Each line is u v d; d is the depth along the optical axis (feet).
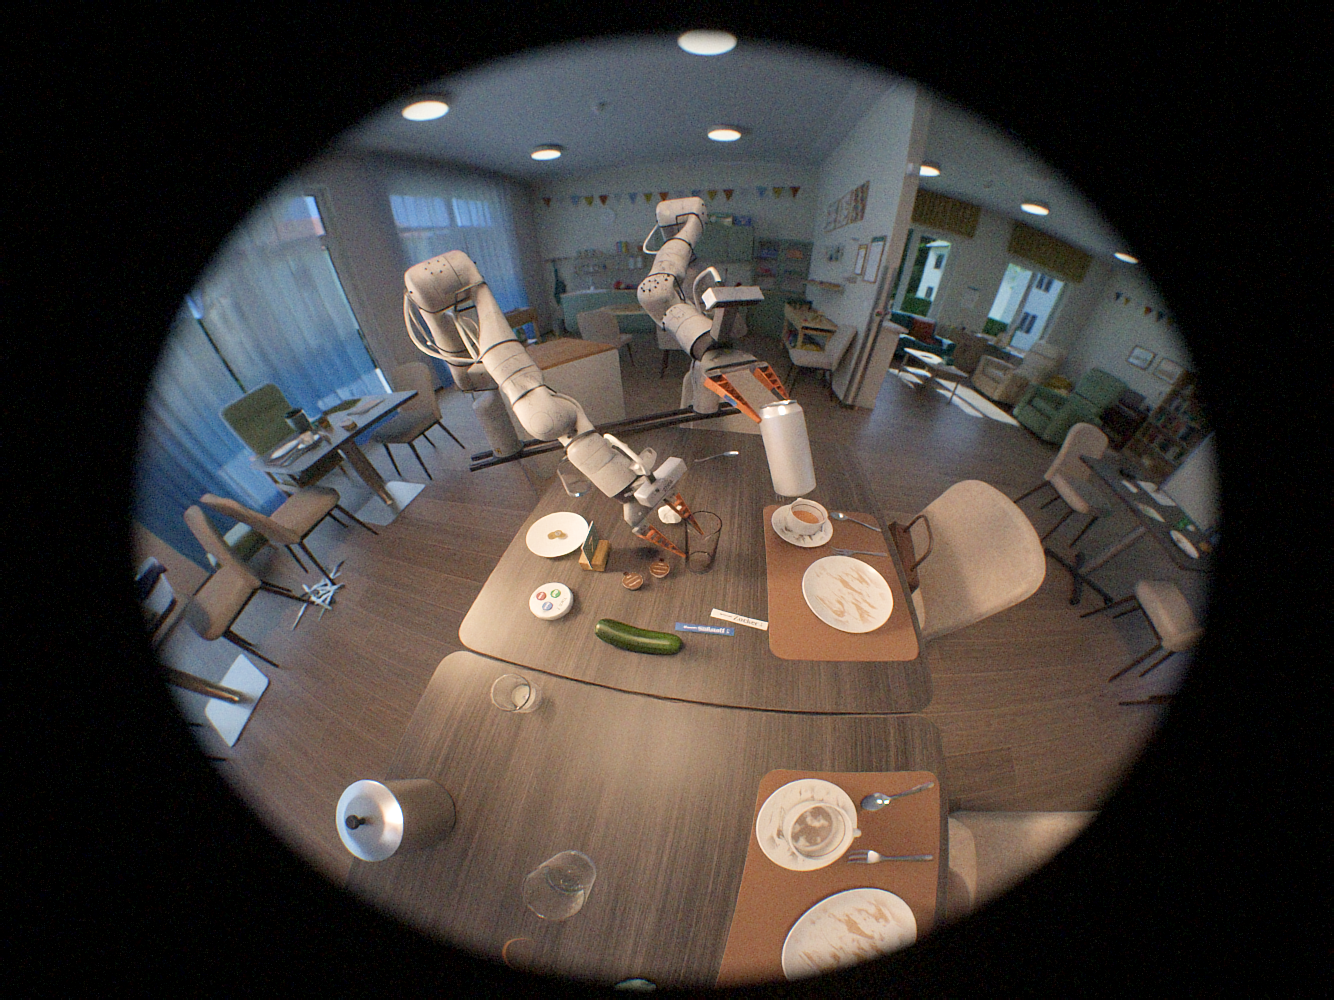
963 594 2.258
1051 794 1.749
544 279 16.373
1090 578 4.148
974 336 13.138
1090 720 2.264
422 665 3.544
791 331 13.343
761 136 6.964
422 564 4.878
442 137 4.737
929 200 9.043
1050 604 3.892
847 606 1.815
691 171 10.668
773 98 4.298
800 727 1.330
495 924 0.550
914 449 7.651
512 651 1.642
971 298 12.395
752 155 8.985
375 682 3.240
